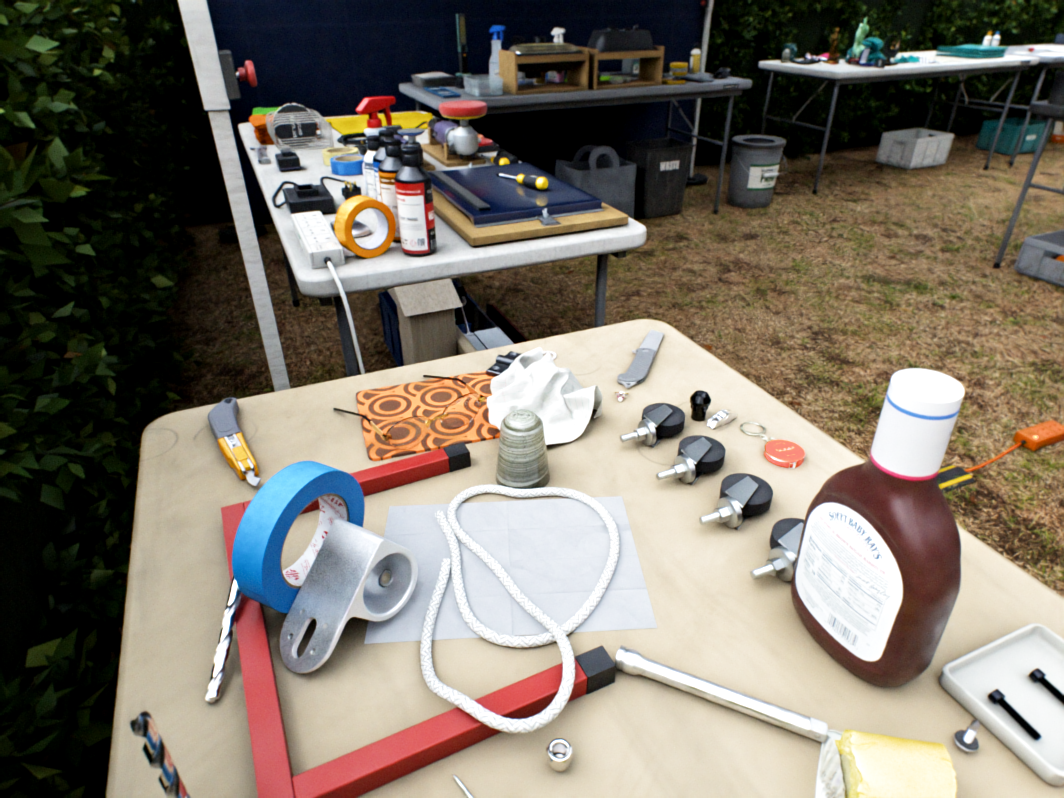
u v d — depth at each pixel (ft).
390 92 12.365
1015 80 15.543
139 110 9.987
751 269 10.919
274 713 1.546
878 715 1.607
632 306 9.698
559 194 5.073
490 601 1.905
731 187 13.950
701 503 2.263
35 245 2.902
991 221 13.020
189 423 2.692
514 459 2.255
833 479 1.617
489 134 13.453
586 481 2.366
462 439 2.567
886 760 1.362
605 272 5.102
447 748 1.507
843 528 1.579
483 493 2.312
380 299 8.224
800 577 1.785
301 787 1.403
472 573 1.996
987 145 18.305
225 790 1.465
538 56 10.574
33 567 3.515
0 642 2.995
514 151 13.825
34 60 4.885
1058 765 1.496
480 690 1.667
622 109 14.345
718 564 2.025
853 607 1.601
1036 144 18.079
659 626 1.830
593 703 1.635
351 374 4.659
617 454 2.501
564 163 12.773
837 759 1.473
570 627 1.797
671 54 14.204
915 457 1.399
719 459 2.353
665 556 2.054
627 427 2.654
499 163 6.367
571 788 1.463
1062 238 10.805
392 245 4.533
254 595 1.722
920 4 17.266
